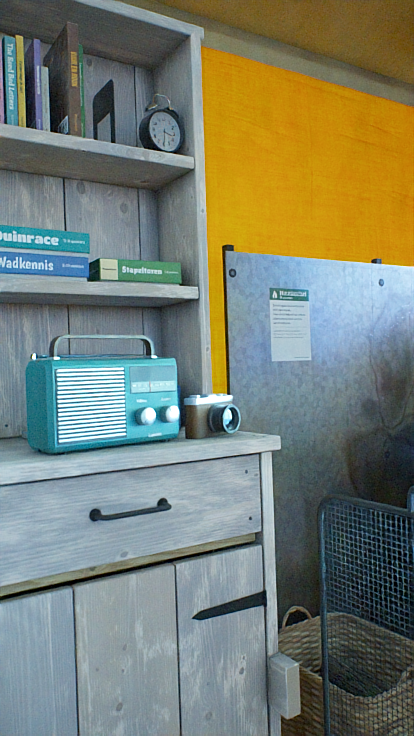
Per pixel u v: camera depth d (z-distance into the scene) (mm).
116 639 1067
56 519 1014
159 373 1184
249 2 1775
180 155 1403
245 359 1708
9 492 975
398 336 2039
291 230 1960
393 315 2028
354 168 2119
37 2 1278
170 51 1493
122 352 1529
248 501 1221
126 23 1366
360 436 1937
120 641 1071
